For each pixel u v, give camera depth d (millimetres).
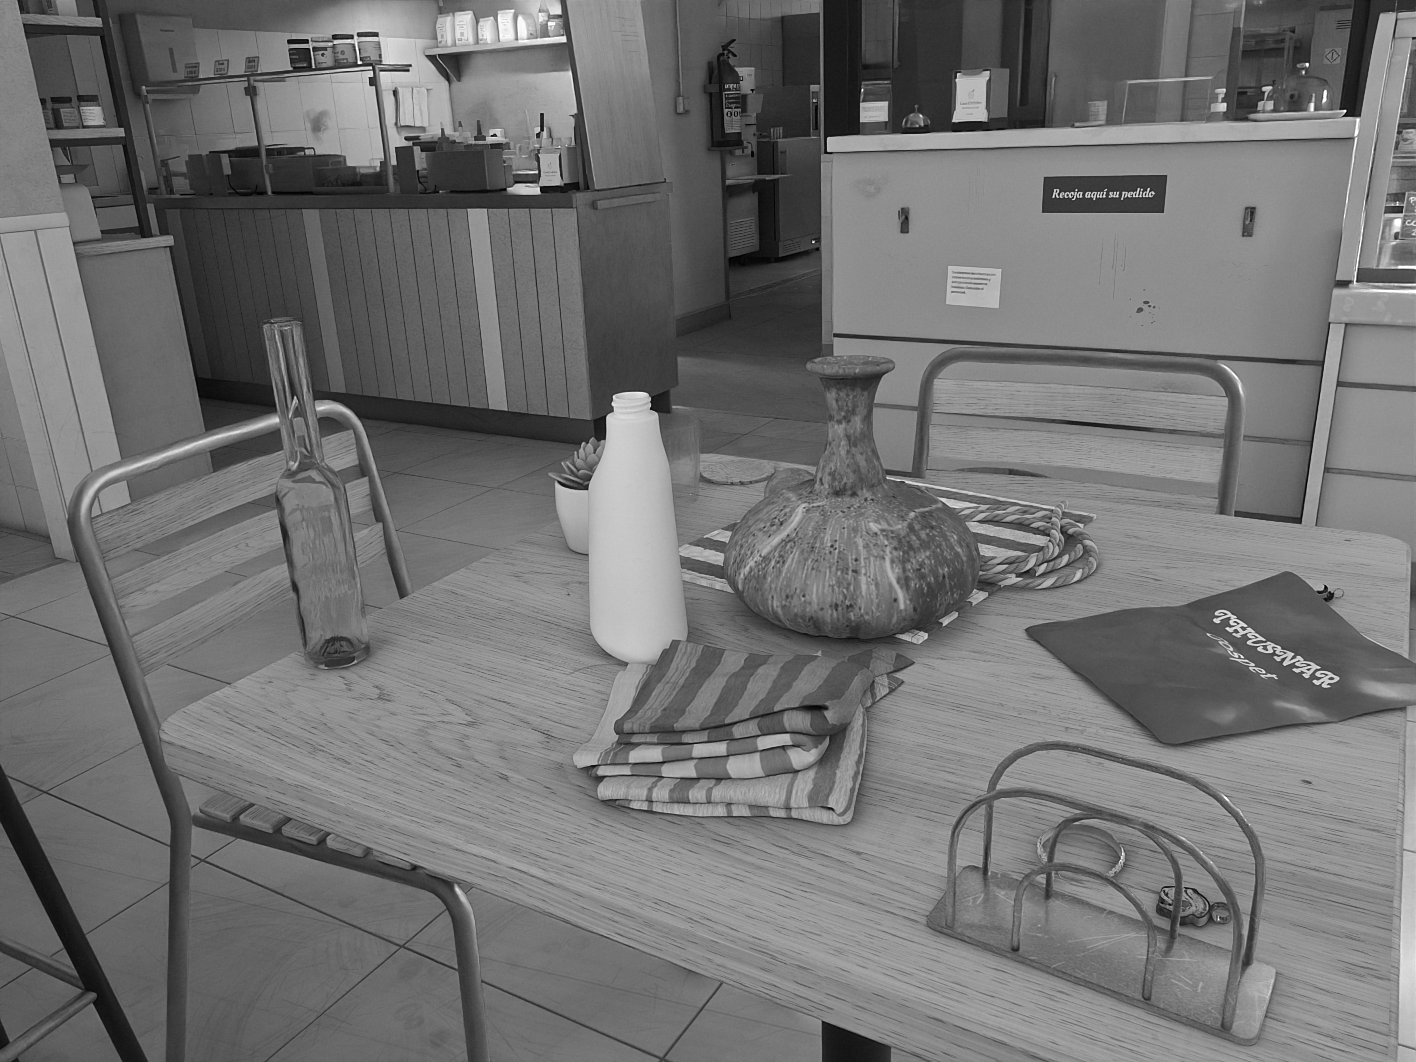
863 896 585
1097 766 690
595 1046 1472
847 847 624
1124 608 903
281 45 5869
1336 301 2453
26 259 3041
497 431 4440
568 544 1076
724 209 6570
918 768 696
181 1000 1349
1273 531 1048
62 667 2621
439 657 872
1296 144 2624
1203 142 2719
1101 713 749
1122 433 3030
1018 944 535
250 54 5722
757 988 558
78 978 1229
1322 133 2567
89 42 5027
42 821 2021
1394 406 2498
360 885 1810
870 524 834
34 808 2062
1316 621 853
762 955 550
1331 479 2608
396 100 6578
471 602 971
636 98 4144
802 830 641
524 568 1041
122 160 5230
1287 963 527
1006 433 1612
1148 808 647
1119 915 557
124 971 1644
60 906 1173
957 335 3175
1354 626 855
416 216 4297
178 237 5035
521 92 6663
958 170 3031
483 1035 1151
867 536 827
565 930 1687
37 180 3041
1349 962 525
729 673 778
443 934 1690
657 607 819
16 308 3037
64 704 2445
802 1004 546
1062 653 825
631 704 770
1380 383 2498
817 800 634
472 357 4378
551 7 6384
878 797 668
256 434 1386
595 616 852
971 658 832
